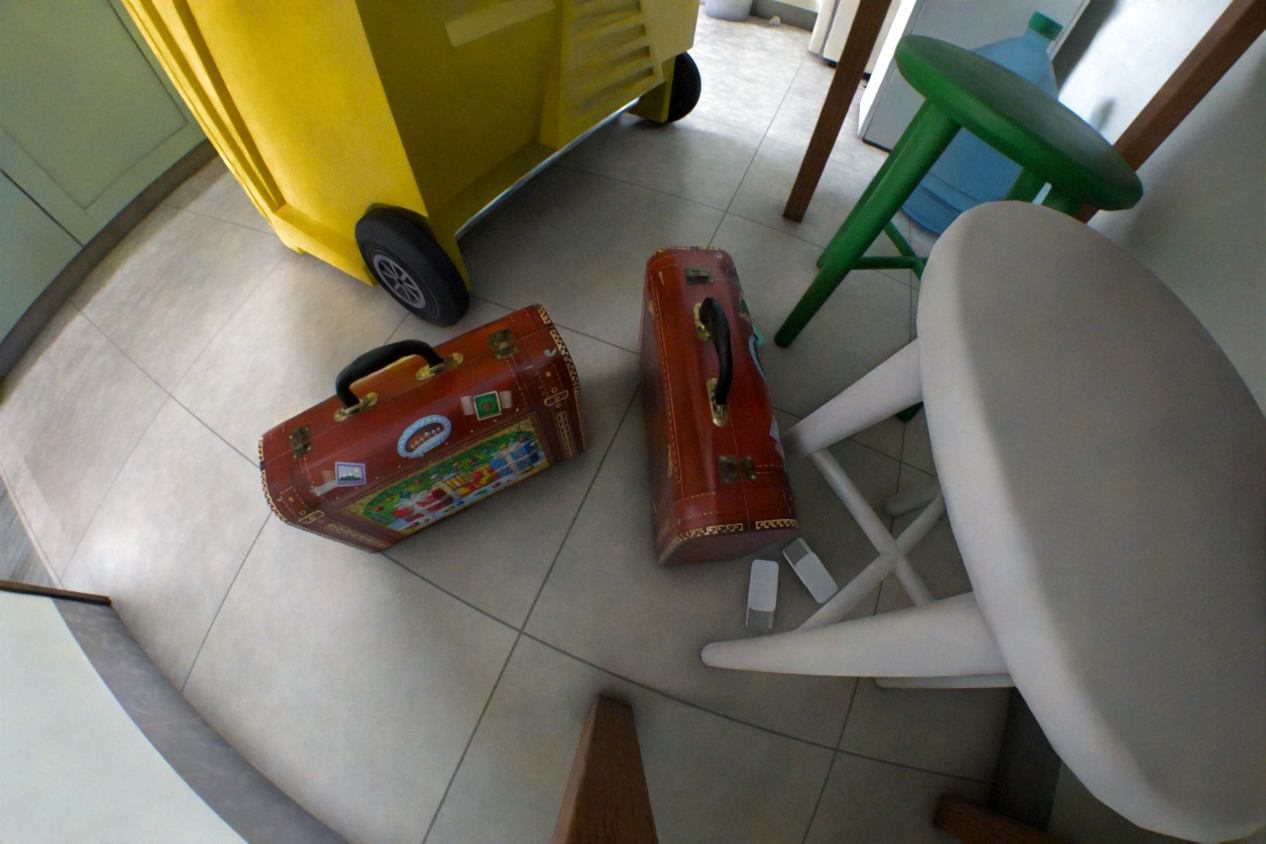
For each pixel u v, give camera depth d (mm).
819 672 233
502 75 386
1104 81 456
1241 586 75
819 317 658
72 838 116
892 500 500
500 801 356
